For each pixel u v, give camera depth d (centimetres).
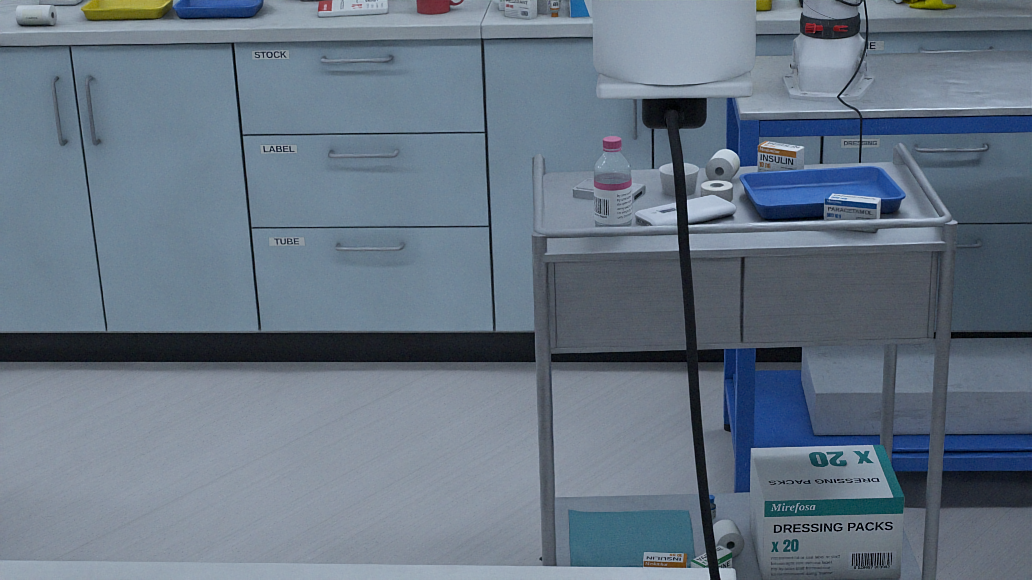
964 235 424.1
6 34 423.1
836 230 281.6
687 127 97.9
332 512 381.5
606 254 276.3
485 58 417.7
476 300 440.8
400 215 434.1
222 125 429.3
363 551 365.4
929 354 386.8
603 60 96.4
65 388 447.5
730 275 279.4
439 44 417.4
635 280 279.9
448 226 435.0
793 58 360.7
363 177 431.2
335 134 428.2
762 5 414.1
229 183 434.7
